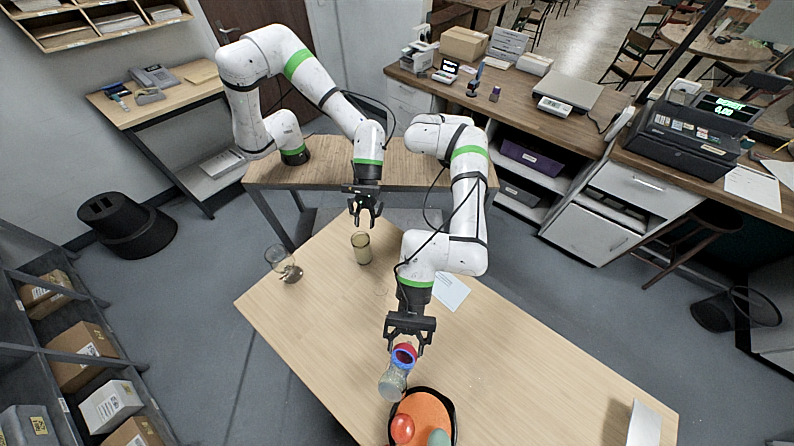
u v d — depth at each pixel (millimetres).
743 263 1896
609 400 741
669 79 4005
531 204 2153
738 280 1931
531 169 1940
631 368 1580
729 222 1422
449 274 956
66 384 1240
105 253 1916
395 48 2398
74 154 1654
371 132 795
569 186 1846
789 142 1309
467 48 2077
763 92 2512
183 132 2059
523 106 1749
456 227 681
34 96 1422
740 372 1588
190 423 1353
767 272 1773
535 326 857
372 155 811
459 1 3525
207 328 1632
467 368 777
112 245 1752
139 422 1192
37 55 1364
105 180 1838
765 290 1715
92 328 1419
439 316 866
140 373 1477
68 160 1647
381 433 680
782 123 3346
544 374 774
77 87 1523
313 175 1291
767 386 1548
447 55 2205
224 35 1952
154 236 1875
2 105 1359
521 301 1808
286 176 1280
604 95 1880
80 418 1242
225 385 1457
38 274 1659
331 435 1344
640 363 1598
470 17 4427
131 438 1139
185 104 1575
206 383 1459
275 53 800
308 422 1372
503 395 739
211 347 1568
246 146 1037
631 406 734
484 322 859
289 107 2698
